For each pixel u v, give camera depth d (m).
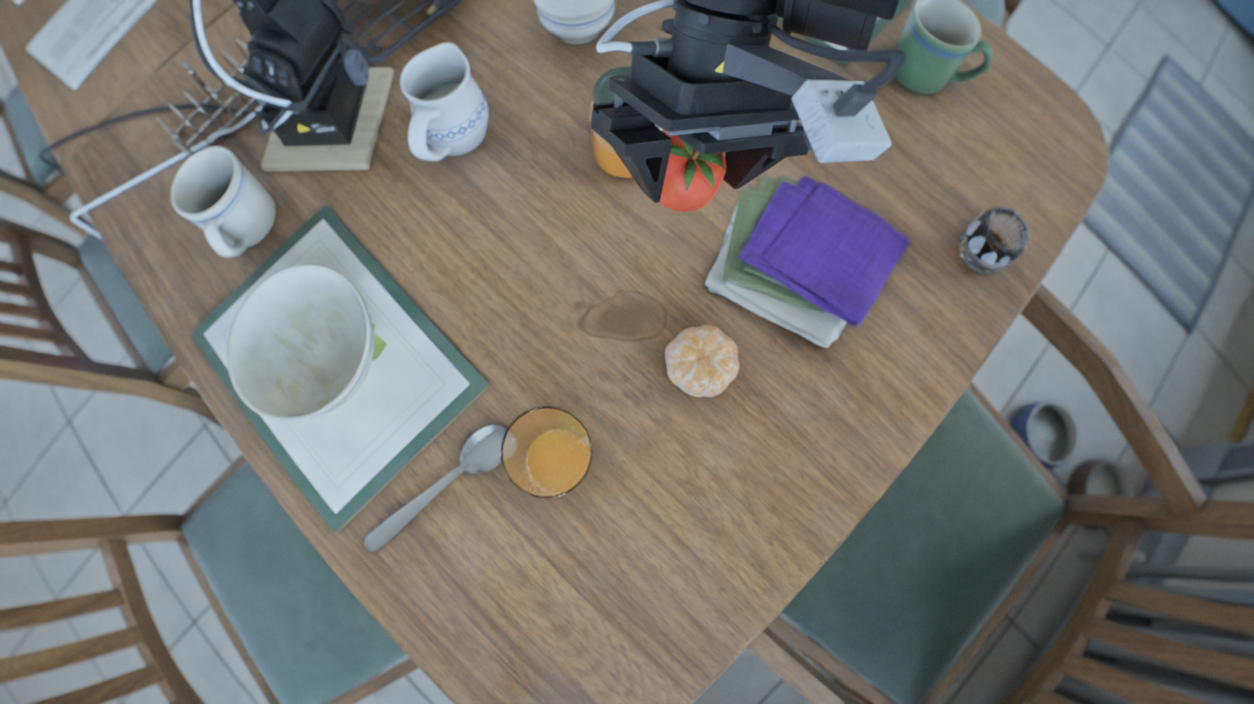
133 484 1.362
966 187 0.679
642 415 0.623
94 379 0.821
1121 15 1.679
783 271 0.635
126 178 0.703
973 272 0.654
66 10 0.784
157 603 1.294
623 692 0.562
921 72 0.670
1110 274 1.457
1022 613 1.268
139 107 0.731
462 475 0.612
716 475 0.609
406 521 0.594
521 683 0.565
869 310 0.645
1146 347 1.409
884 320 0.642
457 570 0.590
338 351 0.631
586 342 0.641
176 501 1.352
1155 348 1.408
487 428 0.613
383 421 0.620
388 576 0.589
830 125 0.265
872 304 0.623
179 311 0.657
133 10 0.771
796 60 0.308
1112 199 1.503
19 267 0.854
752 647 0.640
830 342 0.615
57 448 1.384
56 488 1.359
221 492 0.900
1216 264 1.456
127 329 0.969
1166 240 1.476
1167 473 0.668
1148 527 0.732
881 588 0.849
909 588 0.848
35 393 1.421
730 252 0.653
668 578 0.587
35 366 0.708
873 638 0.835
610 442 0.617
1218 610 0.547
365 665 0.839
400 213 0.678
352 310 0.624
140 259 0.675
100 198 0.692
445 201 0.681
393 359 0.634
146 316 0.964
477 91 0.636
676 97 0.336
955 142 0.693
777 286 0.640
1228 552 0.945
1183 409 1.368
